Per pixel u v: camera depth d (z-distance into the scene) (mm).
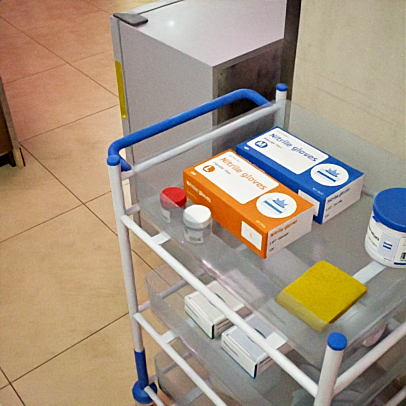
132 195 2104
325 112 1365
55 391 1672
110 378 1705
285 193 1041
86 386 1685
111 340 1812
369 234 989
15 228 2224
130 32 1627
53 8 4007
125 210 1099
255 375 1149
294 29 1326
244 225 1002
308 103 1397
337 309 886
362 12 1164
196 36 1559
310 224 1042
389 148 1260
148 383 1487
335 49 1259
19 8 4008
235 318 906
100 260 2088
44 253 2116
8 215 2284
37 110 2921
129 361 1752
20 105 2961
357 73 1240
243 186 1057
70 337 1822
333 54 1270
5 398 1655
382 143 1269
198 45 1514
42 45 3534
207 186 1057
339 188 1052
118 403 1642
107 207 2322
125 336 1824
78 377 1708
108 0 4126
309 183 1064
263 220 983
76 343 1805
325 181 1068
